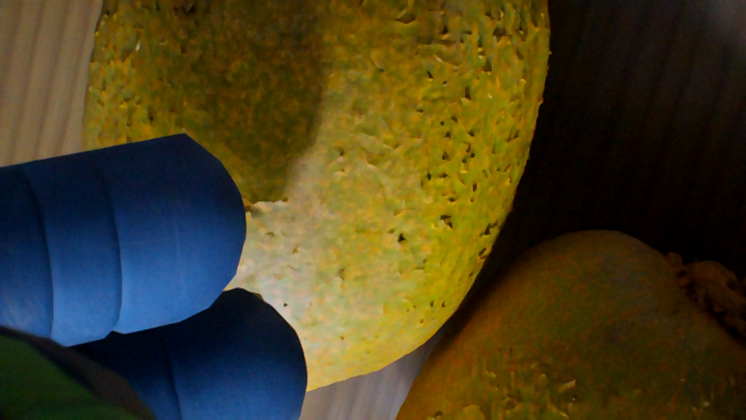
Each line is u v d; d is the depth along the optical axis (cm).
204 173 14.5
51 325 14.1
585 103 21.2
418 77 17.6
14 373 7.1
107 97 18.7
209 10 17.7
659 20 20.7
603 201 21.5
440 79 17.7
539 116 21.4
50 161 14.3
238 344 15.5
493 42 18.0
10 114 23.1
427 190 17.9
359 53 17.4
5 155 23.3
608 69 21.0
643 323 18.6
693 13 20.6
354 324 18.4
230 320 15.7
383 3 17.5
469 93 17.9
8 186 13.9
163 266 14.2
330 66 17.4
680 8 20.6
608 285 18.9
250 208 17.7
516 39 18.2
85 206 14.0
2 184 13.9
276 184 17.6
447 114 17.8
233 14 17.6
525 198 21.7
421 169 17.8
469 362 19.0
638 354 18.4
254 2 17.5
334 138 17.5
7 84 23.0
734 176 21.0
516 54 18.2
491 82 18.0
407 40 17.5
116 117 18.5
